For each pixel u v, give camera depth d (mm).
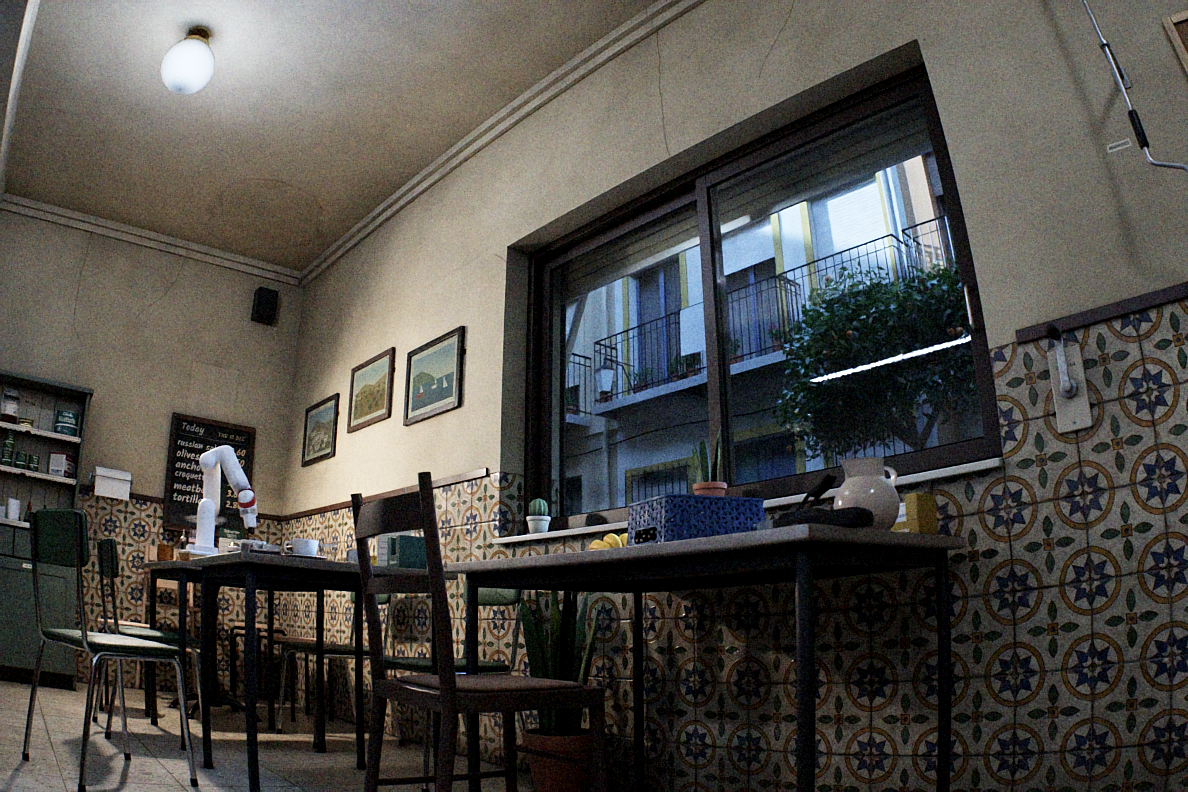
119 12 2668
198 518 3032
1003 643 1650
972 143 1943
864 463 1623
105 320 4352
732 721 2174
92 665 1751
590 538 2765
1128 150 1593
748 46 2640
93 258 4345
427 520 1467
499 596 2779
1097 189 1654
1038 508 1661
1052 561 1606
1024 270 1787
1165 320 1487
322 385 4813
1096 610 1495
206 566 2396
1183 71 1474
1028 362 1746
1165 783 1245
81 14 2612
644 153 2945
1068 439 1635
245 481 3151
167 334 4653
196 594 4430
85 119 3355
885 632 1893
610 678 2563
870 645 1915
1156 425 1472
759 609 2196
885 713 1833
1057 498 1629
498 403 3325
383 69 3345
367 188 4367
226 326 4968
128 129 3517
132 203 4254
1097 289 1631
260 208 4490
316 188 4324
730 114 2648
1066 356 1661
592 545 2140
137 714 3069
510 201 3571
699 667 2306
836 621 2006
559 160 3349
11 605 3220
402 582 1527
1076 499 1592
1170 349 1469
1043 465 1672
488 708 1440
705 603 2343
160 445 4482
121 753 2183
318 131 3778
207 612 2406
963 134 1967
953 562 1798
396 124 3780
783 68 2501
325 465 4561
